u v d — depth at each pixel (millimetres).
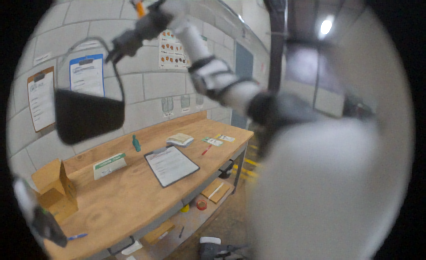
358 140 55
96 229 183
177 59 828
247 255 250
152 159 629
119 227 238
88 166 462
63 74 214
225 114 1743
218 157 694
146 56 624
